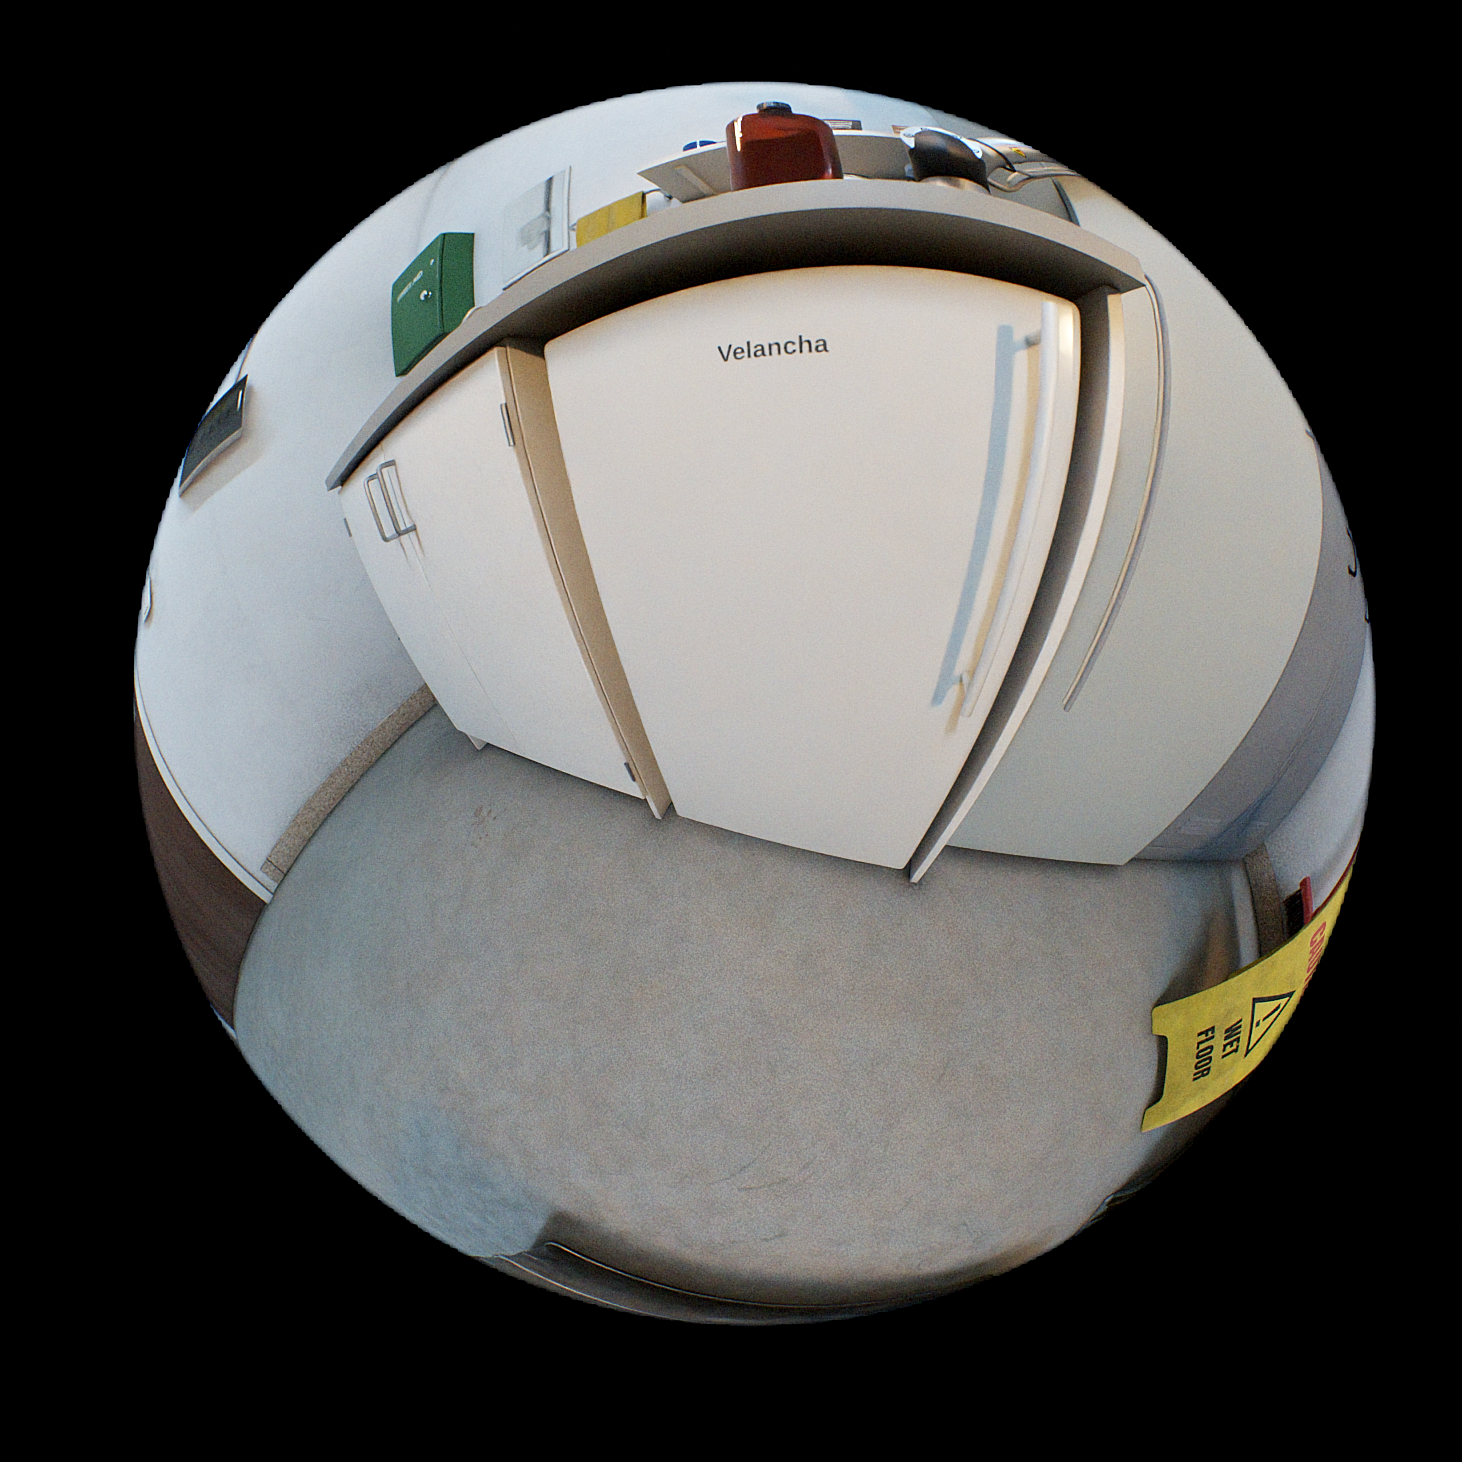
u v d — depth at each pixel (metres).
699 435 0.262
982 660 0.270
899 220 0.093
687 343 0.209
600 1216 0.162
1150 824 0.431
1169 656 0.277
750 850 0.712
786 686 0.414
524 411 0.282
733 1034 0.446
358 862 0.632
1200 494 0.160
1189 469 0.154
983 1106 0.289
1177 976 0.303
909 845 0.546
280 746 0.569
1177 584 0.229
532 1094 0.331
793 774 0.515
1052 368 0.120
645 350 0.218
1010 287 0.110
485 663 0.584
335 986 0.348
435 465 0.325
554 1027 0.435
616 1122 0.319
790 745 0.477
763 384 0.221
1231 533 0.154
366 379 0.498
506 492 0.330
